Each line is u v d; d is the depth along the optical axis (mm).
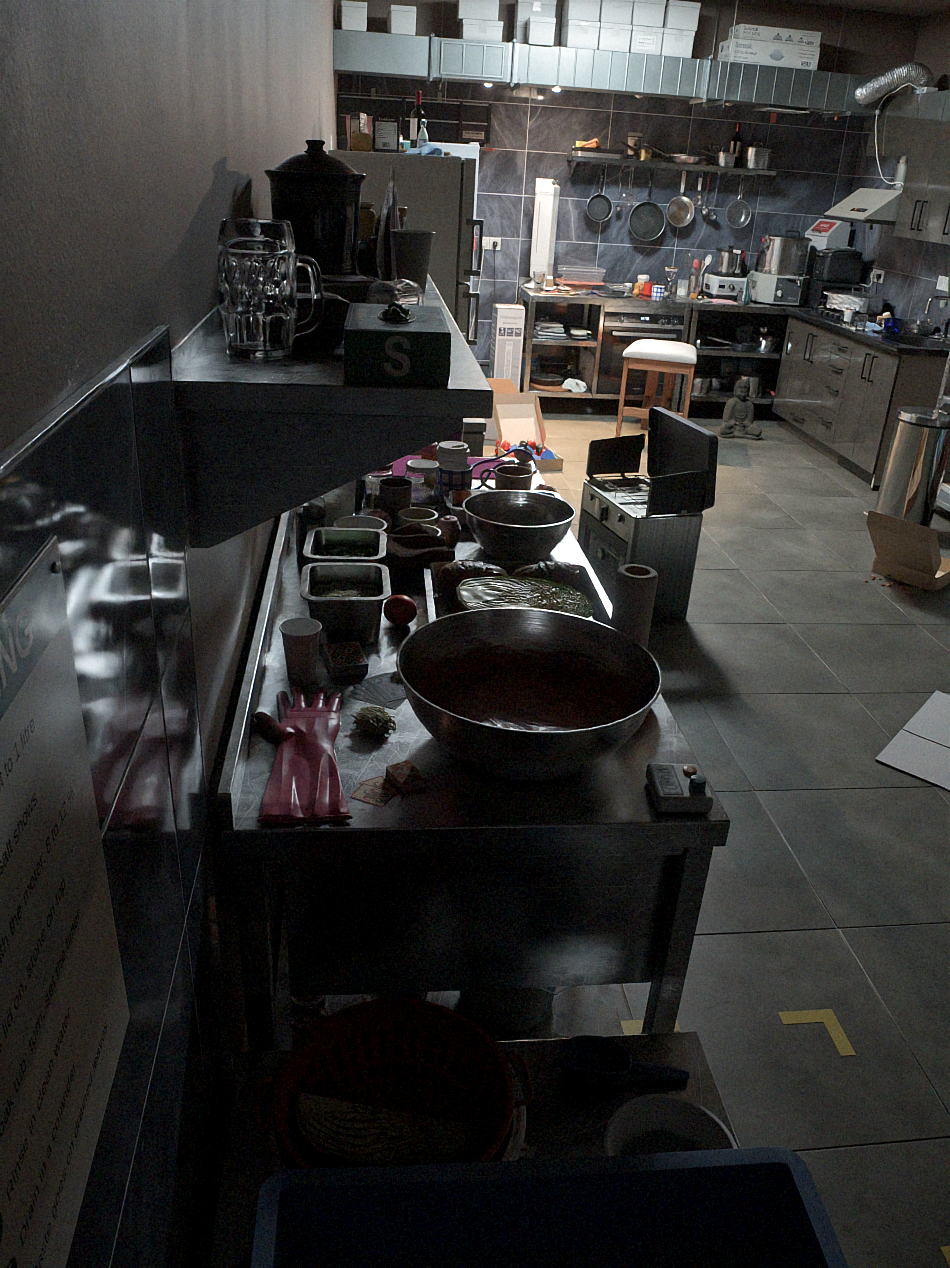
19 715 541
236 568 1581
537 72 5936
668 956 1467
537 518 2313
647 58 5961
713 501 3843
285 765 1387
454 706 1500
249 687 1486
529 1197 966
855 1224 1706
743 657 3771
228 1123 1283
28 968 552
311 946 1441
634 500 3898
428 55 5831
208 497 1111
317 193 1702
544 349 7612
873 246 6998
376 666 1697
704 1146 1259
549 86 6076
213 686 1341
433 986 1504
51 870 597
